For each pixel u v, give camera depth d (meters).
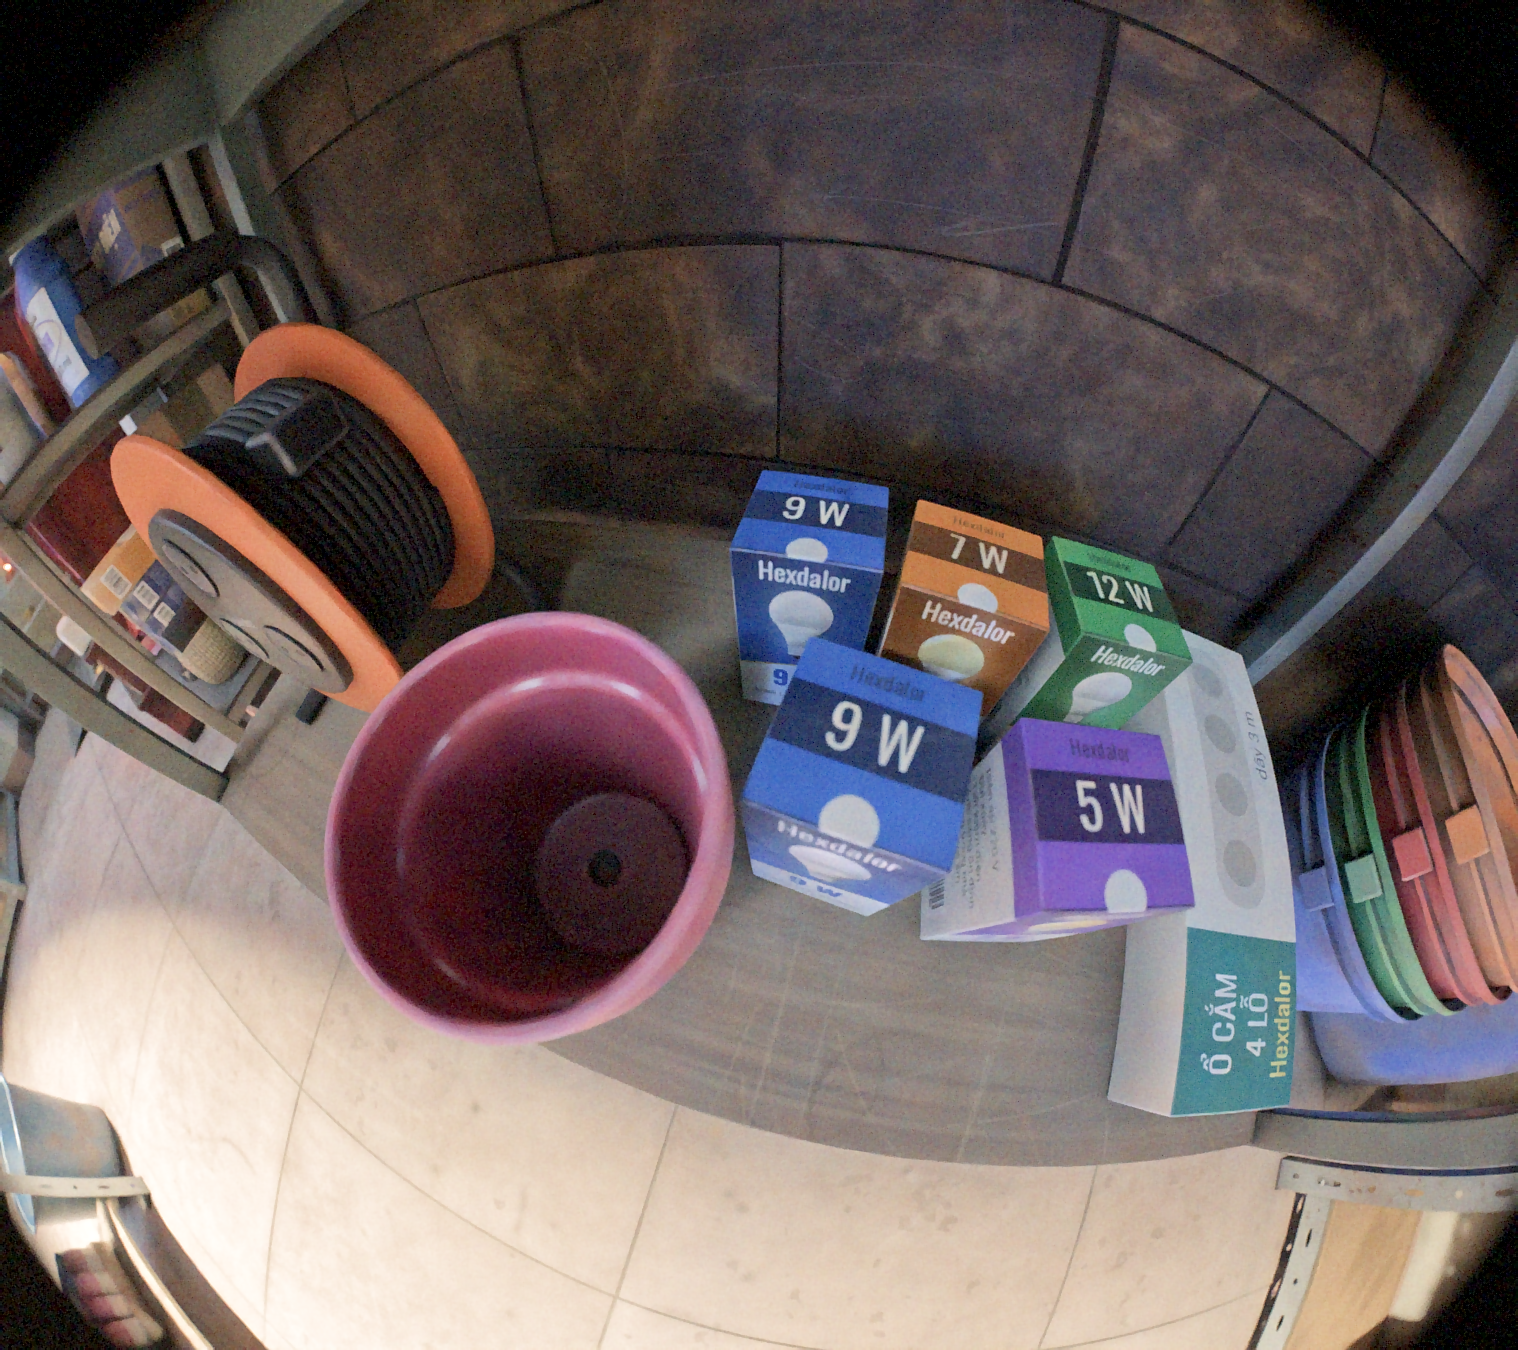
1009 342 0.193
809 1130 0.165
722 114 0.122
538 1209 0.275
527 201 0.167
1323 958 0.186
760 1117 0.169
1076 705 0.199
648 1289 0.238
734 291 0.211
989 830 0.154
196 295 0.140
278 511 0.122
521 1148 0.307
